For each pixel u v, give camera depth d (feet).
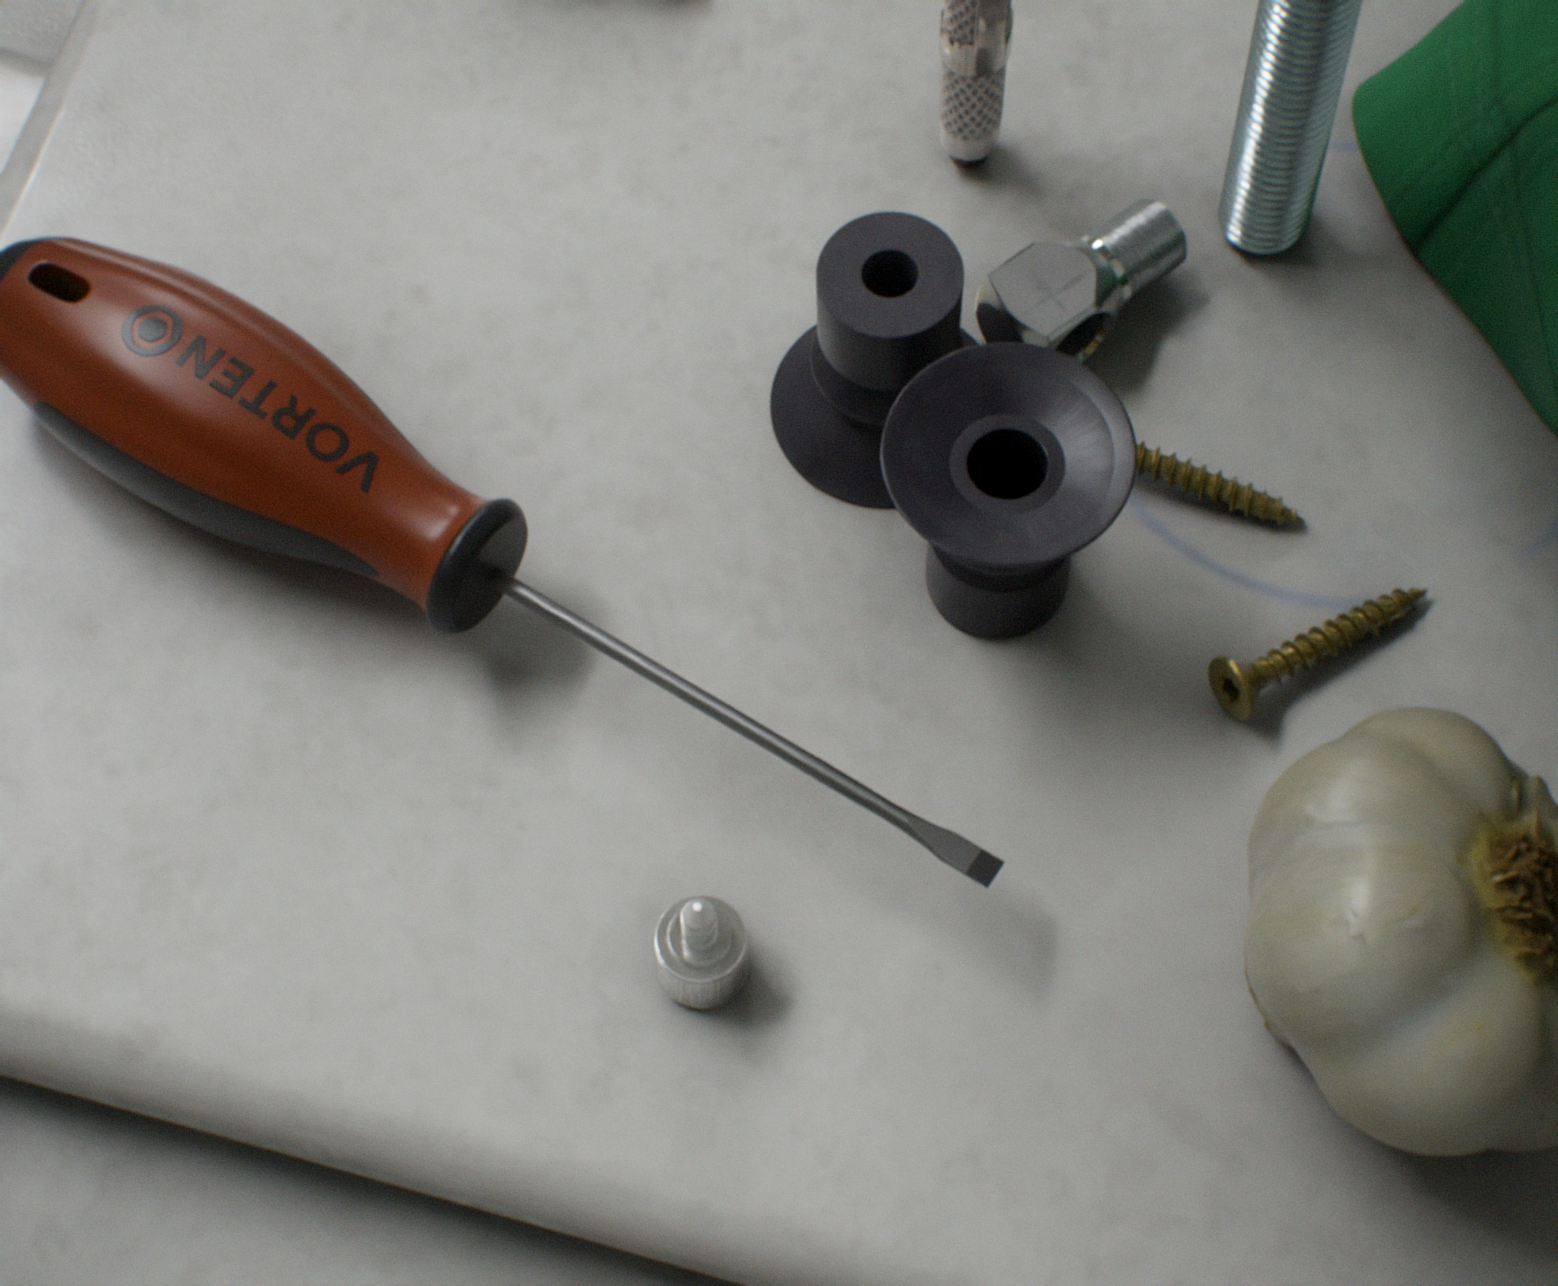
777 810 1.307
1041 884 1.291
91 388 1.312
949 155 1.443
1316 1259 1.224
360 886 1.295
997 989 1.272
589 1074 1.259
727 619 1.344
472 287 1.417
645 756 1.318
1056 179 1.437
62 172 1.445
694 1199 1.239
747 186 1.438
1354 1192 1.235
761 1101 1.253
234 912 1.291
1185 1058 1.259
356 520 1.294
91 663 1.340
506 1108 1.254
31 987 1.278
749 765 1.315
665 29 1.475
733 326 1.406
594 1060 1.262
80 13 1.490
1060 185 1.436
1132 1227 1.230
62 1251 1.296
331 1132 1.259
